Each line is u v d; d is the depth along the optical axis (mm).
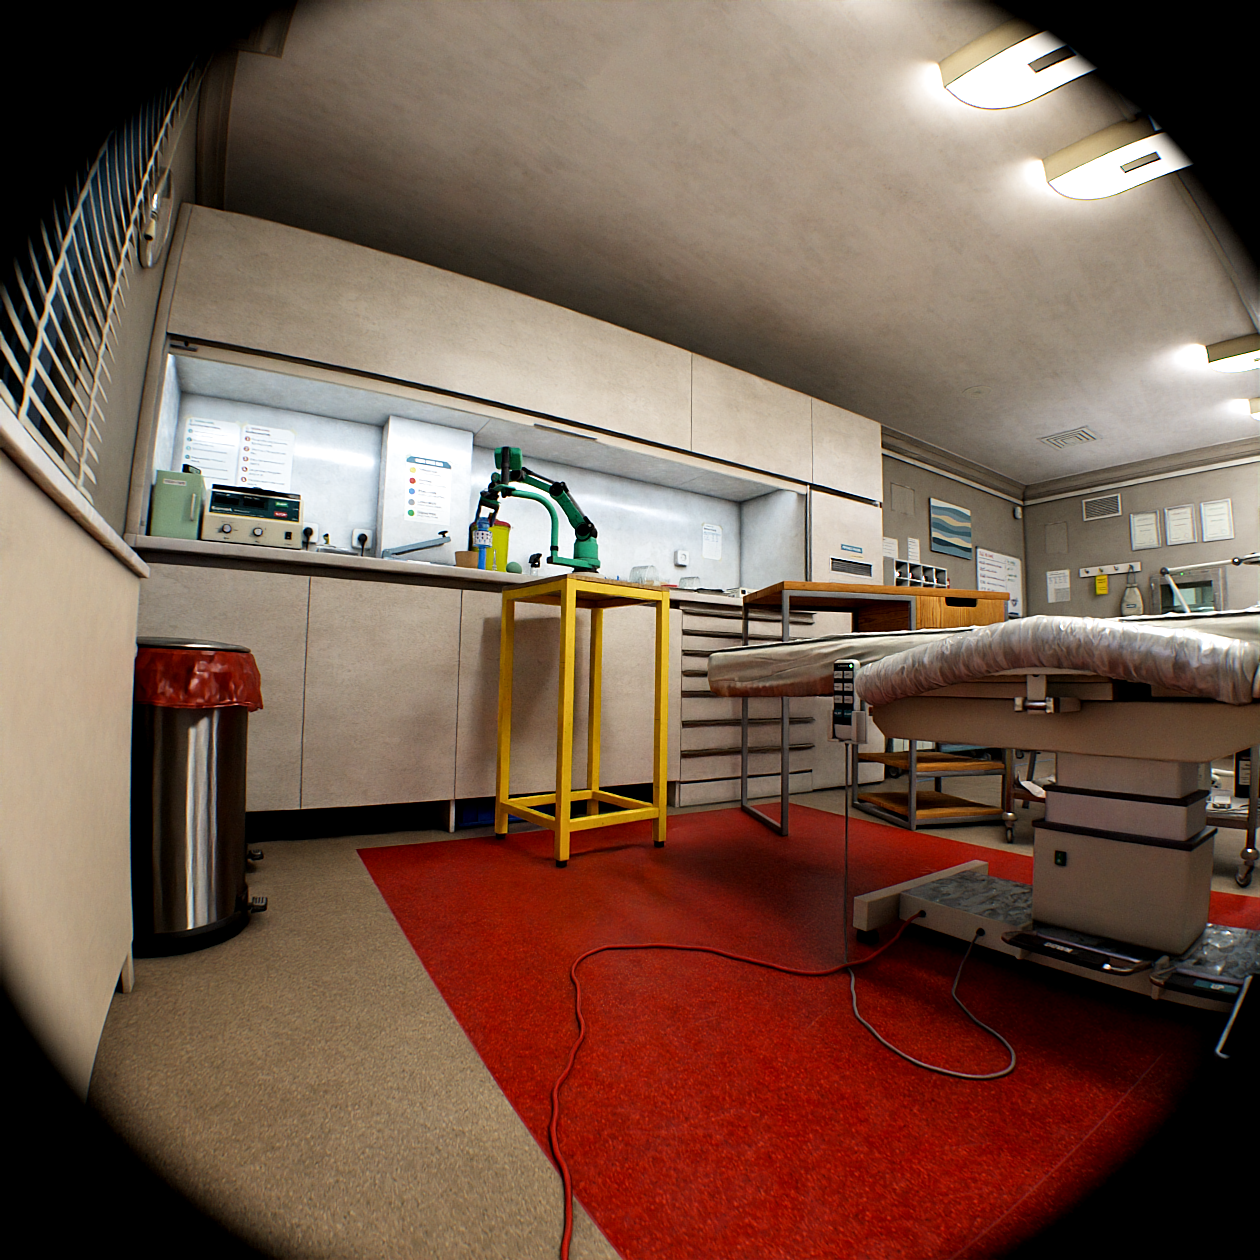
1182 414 4074
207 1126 691
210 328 1960
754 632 3192
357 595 2196
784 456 3372
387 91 1893
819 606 2989
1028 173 2143
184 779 1217
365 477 2777
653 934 1445
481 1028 1014
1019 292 2926
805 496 3506
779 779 3245
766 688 1650
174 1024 921
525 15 1633
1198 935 1043
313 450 2662
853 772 2962
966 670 1093
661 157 2232
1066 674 968
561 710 1983
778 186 2360
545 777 2543
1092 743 1036
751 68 1820
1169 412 4070
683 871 1937
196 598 1924
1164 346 3233
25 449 437
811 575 3456
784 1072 902
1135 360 3437
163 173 1417
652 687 2843
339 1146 699
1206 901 1067
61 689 636
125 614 977
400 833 2307
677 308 3269
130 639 1032
